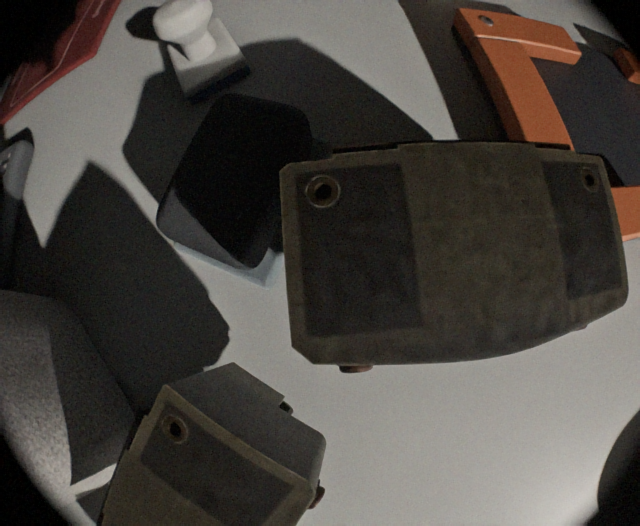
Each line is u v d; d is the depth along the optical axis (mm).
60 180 142
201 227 93
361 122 131
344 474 110
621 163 114
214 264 119
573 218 60
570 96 121
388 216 63
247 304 123
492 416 109
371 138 130
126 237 131
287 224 64
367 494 108
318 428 114
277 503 55
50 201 140
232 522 54
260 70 140
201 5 100
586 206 60
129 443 60
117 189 136
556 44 113
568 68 124
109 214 134
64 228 136
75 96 153
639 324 107
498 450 106
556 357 110
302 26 143
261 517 54
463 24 120
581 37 135
